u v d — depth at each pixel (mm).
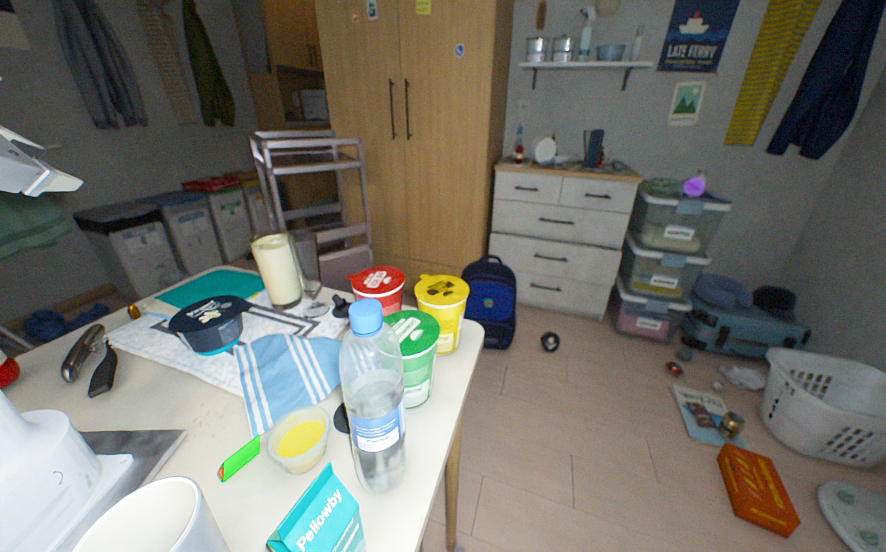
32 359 509
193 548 236
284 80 3114
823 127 1519
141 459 364
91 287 1960
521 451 1183
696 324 1697
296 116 3319
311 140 1277
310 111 3290
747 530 979
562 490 1066
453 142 1613
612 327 1880
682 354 1625
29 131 1646
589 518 995
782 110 1601
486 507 1014
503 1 1473
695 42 1604
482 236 1790
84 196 1876
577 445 1211
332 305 670
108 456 361
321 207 1801
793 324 1553
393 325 437
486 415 1317
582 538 948
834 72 1388
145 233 1905
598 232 1703
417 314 461
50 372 487
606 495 1056
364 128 1738
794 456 1197
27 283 1709
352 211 1984
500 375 1517
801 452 1202
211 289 670
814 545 949
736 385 1501
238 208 2466
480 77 1456
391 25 1489
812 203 1708
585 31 1649
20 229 1334
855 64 1413
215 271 743
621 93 1784
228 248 2442
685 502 1044
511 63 1897
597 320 1939
